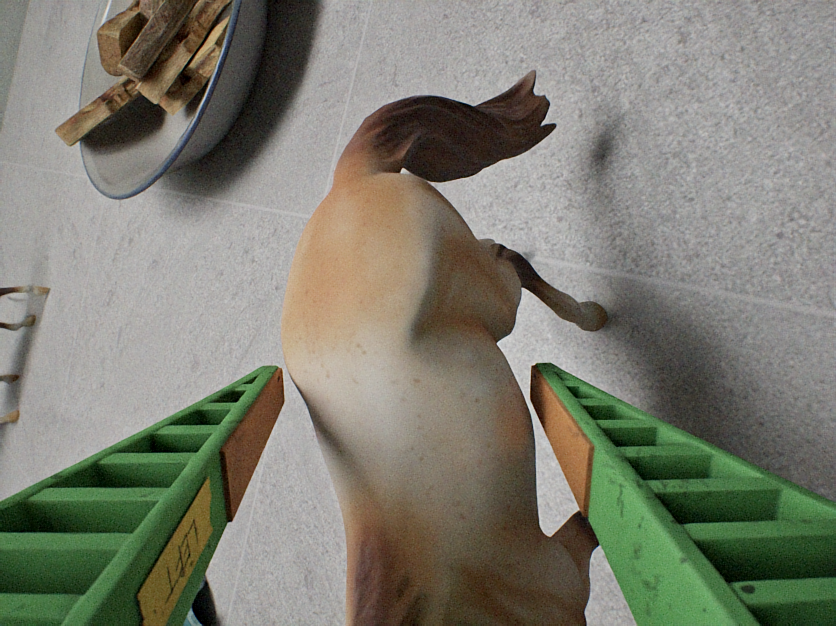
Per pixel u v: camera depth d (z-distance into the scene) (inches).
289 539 12.20
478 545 4.33
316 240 5.19
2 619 2.19
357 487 4.58
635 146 8.36
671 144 8.03
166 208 17.46
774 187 7.15
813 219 6.84
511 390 4.91
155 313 17.15
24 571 2.65
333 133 12.77
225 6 14.51
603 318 8.12
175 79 15.28
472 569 4.23
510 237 9.55
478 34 10.46
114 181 15.85
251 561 12.94
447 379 4.58
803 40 7.10
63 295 22.21
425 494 4.41
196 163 16.58
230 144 15.50
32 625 2.20
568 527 6.06
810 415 6.64
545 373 5.17
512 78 9.88
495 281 5.56
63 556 2.63
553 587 4.66
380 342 4.52
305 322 4.88
